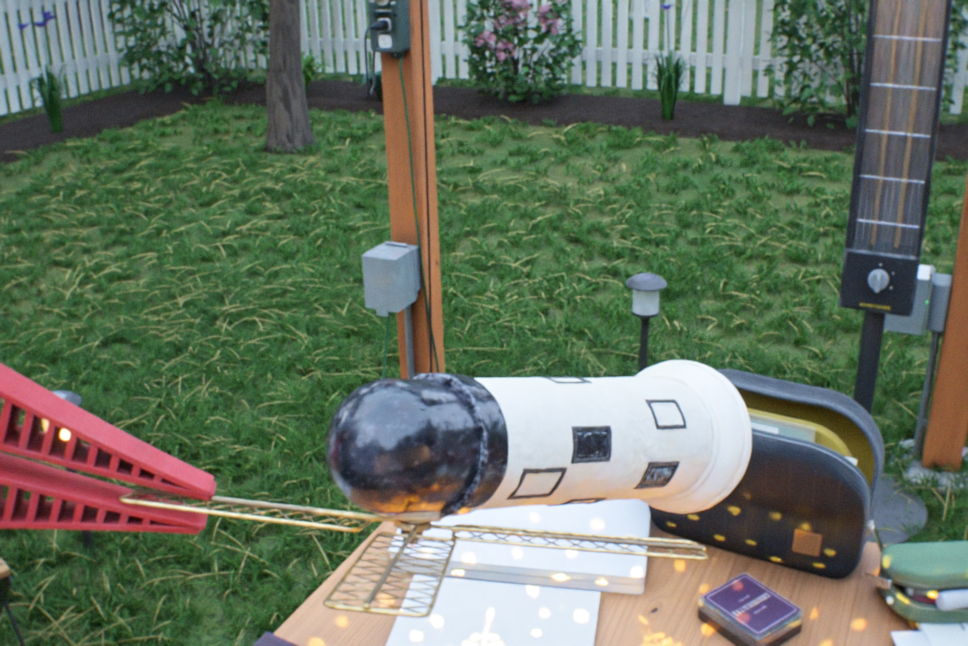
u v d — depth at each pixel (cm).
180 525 37.2
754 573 84.8
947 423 228.4
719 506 85.6
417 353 263.8
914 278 192.3
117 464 36.1
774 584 83.3
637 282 248.4
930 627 75.6
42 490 35.7
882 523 210.7
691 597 82.2
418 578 84.4
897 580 77.0
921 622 75.9
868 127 185.9
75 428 35.4
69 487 36.5
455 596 82.0
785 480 77.9
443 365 271.7
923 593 76.7
